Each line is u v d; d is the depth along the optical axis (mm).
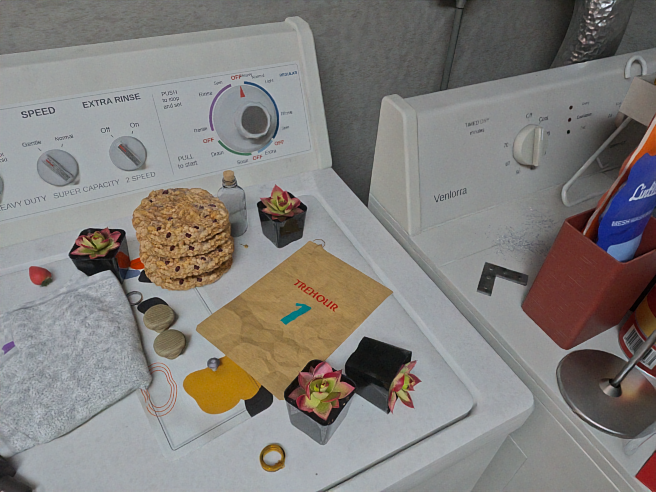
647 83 621
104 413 493
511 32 1108
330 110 1009
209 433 480
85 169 682
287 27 769
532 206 784
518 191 796
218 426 485
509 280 656
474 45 1081
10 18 659
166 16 749
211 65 721
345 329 584
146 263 574
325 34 894
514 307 622
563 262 534
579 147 828
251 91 746
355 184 1185
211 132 745
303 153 821
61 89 645
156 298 604
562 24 1170
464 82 1139
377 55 977
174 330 538
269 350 556
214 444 475
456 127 692
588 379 535
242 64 740
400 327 593
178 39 708
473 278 657
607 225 487
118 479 446
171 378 522
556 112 774
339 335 577
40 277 597
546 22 1140
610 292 506
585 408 511
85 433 476
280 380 527
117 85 673
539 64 1222
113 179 701
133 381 486
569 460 541
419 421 504
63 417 453
